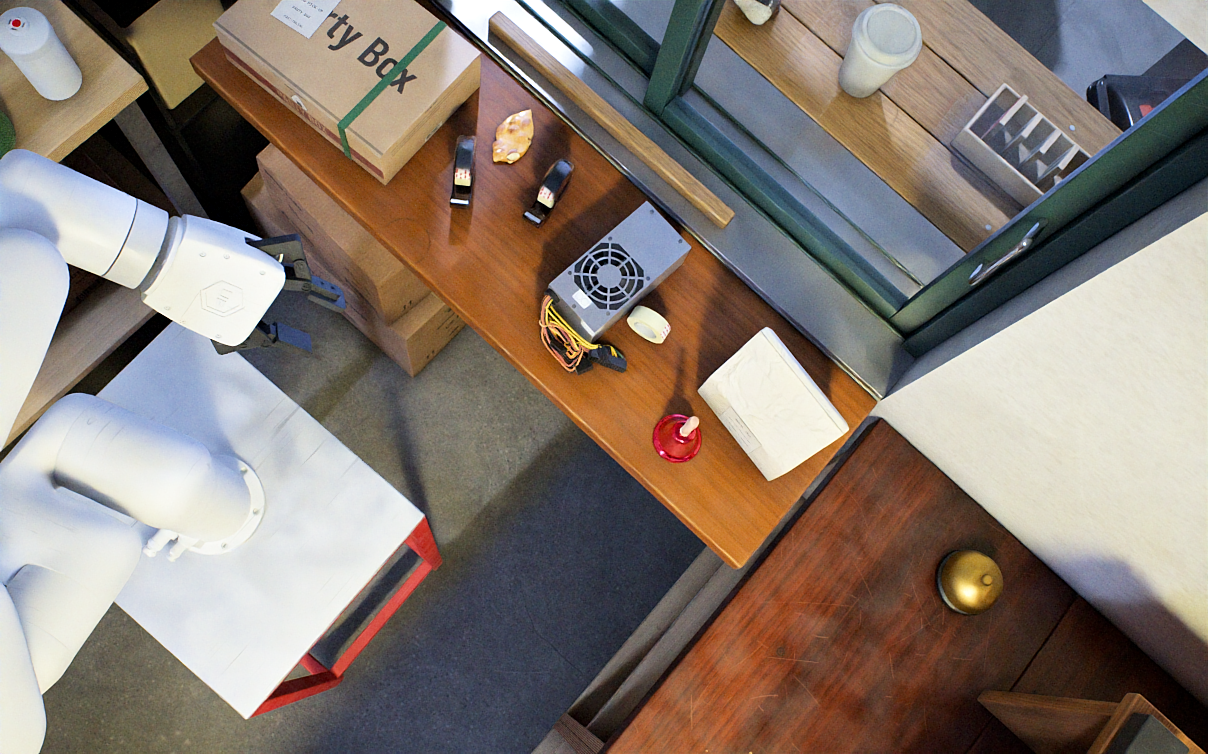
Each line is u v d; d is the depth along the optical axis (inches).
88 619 37.04
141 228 34.94
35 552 36.86
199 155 92.55
